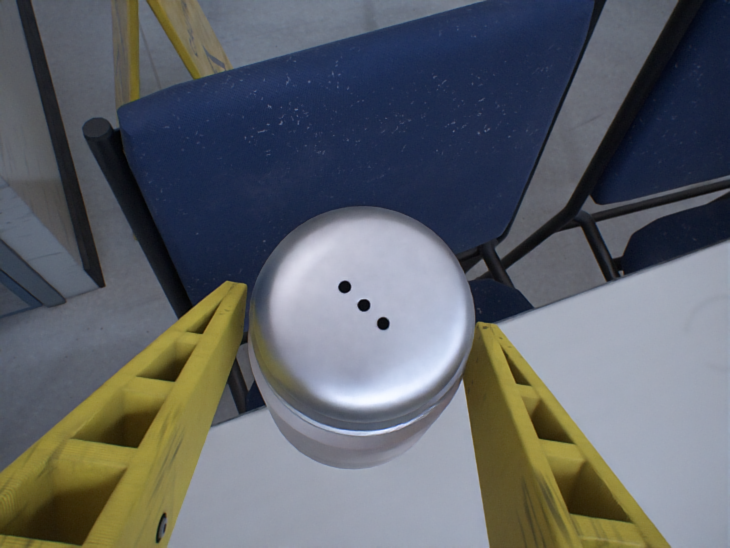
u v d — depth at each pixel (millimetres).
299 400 99
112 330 1194
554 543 70
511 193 724
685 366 485
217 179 496
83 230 1179
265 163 503
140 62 1418
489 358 110
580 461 86
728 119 744
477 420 111
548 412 97
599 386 472
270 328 100
